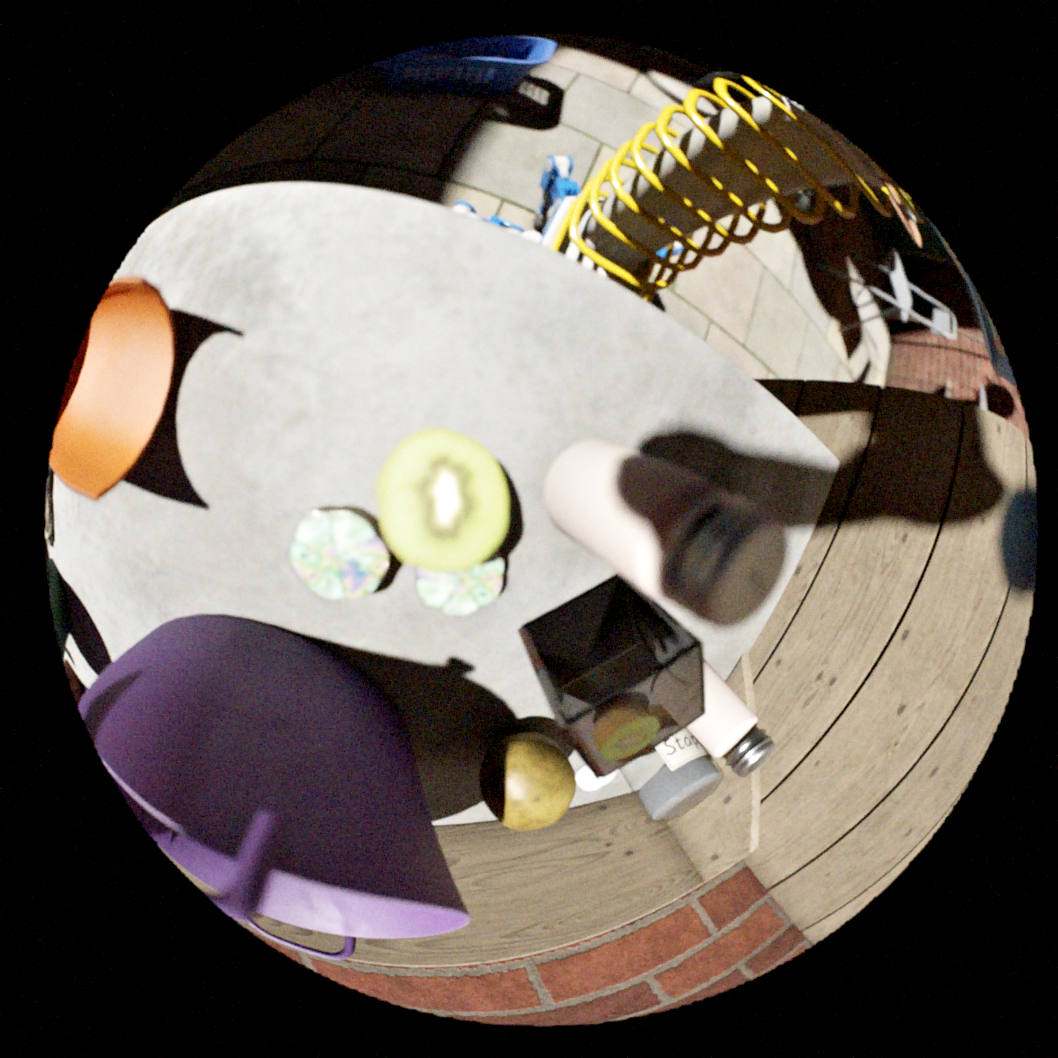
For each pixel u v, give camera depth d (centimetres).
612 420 16.5
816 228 102.6
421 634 17.6
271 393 11.0
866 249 117.6
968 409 15.4
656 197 38.3
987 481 13.8
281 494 12.6
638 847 28.7
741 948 13.5
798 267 109.0
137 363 7.1
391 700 18.3
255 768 6.9
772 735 33.1
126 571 10.0
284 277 9.3
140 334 6.3
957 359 96.9
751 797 24.4
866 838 15.3
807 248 106.1
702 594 7.7
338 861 6.1
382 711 15.9
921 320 76.0
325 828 6.9
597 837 29.5
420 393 13.2
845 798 21.1
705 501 9.1
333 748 10.4
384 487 10.9
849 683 26.4
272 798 6.4
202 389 9.6
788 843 24.3
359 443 13.1
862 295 128.1
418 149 57.0
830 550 32.3
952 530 18.4
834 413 33.1
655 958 15.2
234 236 7.4
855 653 26.8
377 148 52.5
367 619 16.2
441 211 10.4
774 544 7.6
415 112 48.4
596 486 12.1
